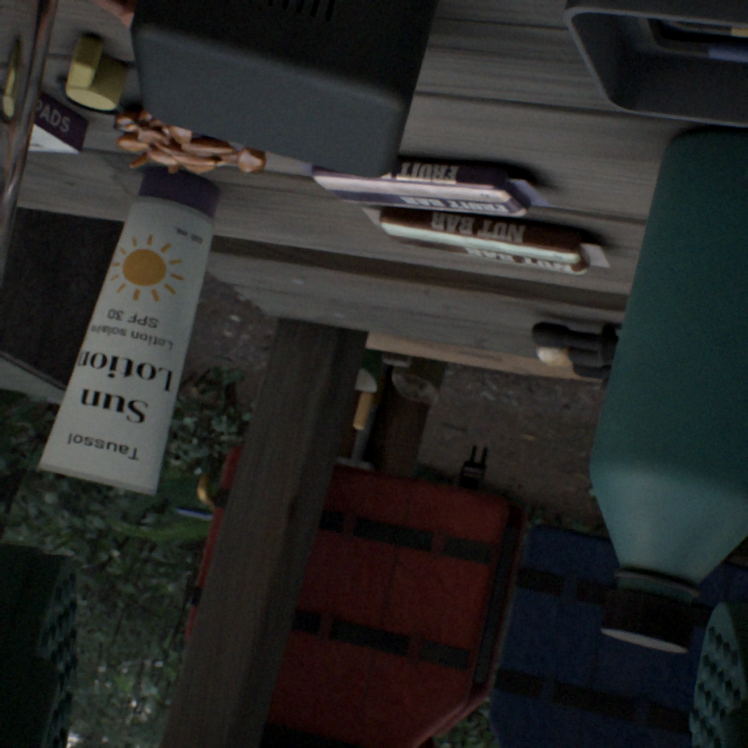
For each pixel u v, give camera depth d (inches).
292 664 93.59
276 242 43.17
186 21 24.79
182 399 249.59
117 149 39.15
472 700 92.70
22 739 7.45
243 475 90.92
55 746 8.59
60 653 8.52
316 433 90.61
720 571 86.35
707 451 27.76
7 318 151.81
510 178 33.47
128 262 39.16
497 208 34.10
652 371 28.33
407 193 34.64
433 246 37.67
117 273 39.26
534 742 88.10
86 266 160.76
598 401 198.16
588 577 88.67
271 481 90.28
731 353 28.05
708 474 27.71
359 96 24.97
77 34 32.81
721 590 86.16
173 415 269.79
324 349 91.20
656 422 28.02
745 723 7.80
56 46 33.73
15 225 151.54
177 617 362.61
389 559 92.72
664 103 26.09
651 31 25.35
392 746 90.74
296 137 27.37
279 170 37.60
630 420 28.31
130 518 330.56
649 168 31.87
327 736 92.13
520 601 89.72
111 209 44.17
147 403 38.79
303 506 90.58
